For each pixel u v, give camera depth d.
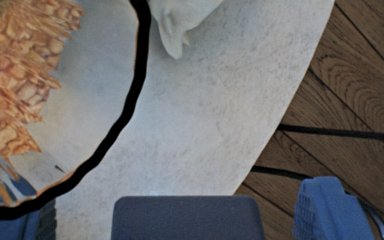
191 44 0.487
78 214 0.485
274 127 0.565
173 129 0.506
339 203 0.243
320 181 0.254
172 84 0.490
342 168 2.011
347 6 1.779
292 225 1.975
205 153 0.532
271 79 0.544
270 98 0.550
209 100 0.515
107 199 0.495
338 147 1.965
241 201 0.188
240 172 0.562
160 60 0.477
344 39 1.817
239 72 0.522
